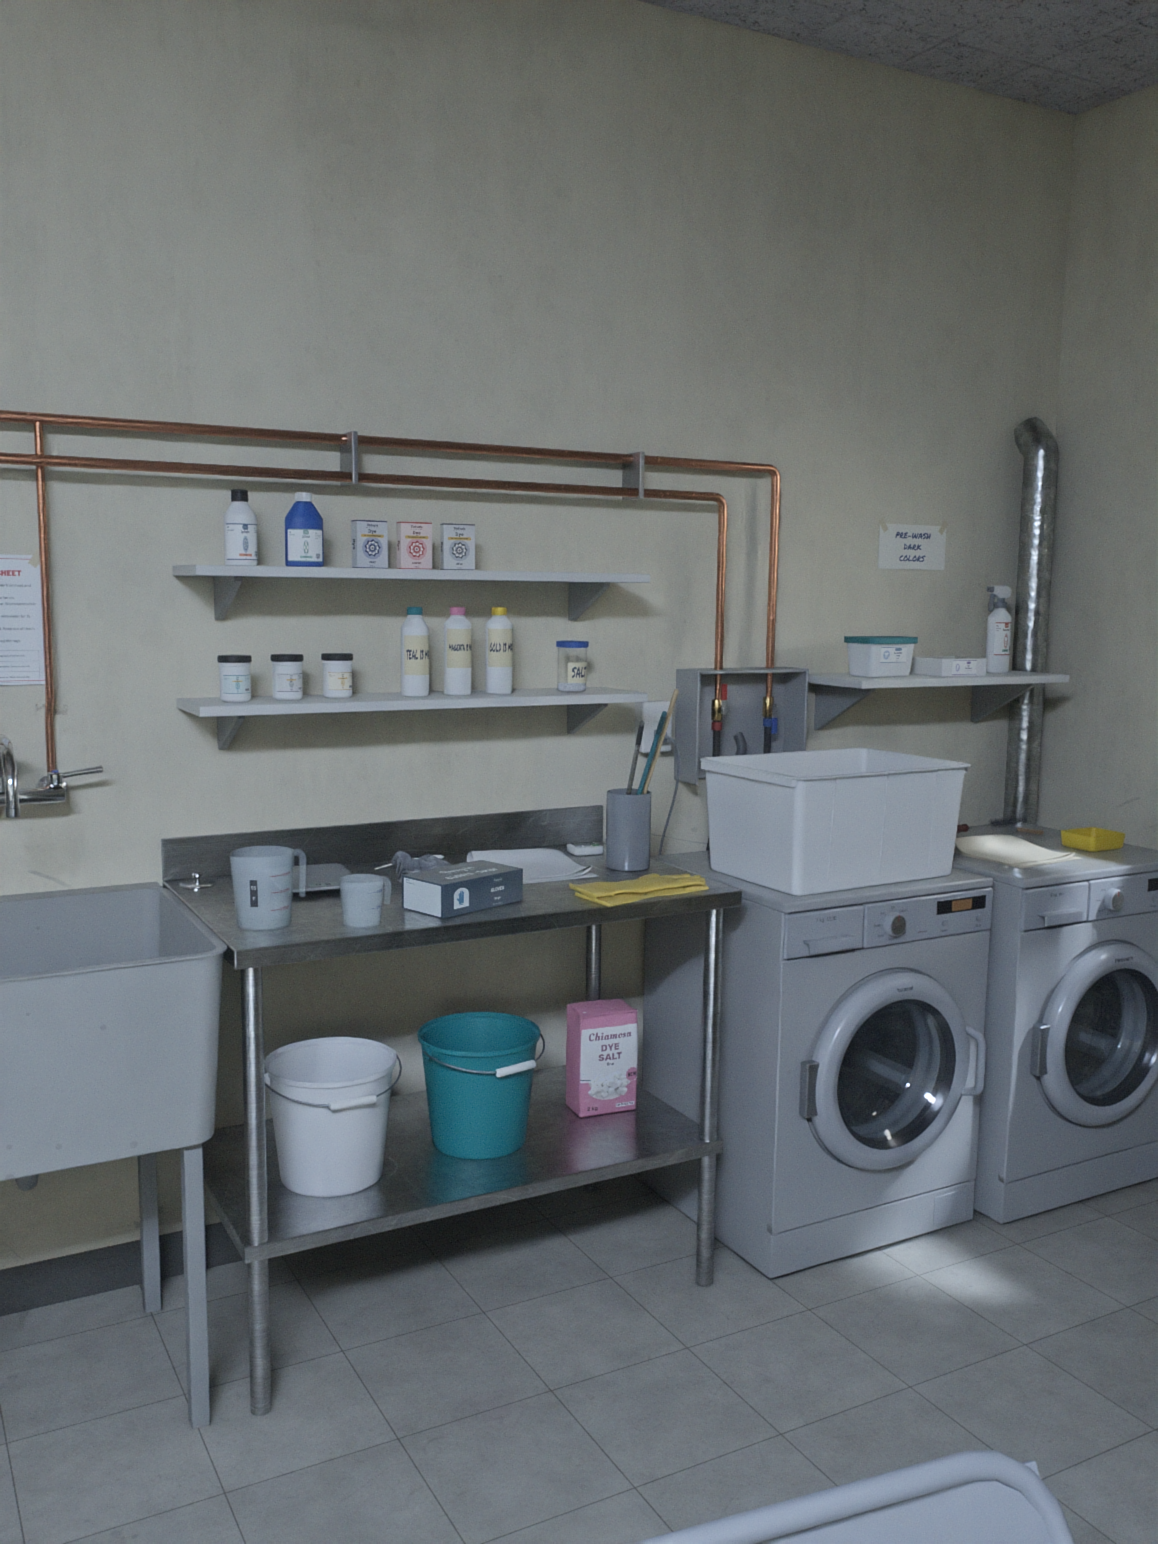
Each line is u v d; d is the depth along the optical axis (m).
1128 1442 2.346
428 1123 2.884
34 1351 2.580
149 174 2.566
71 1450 2.287
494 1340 2.638
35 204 2.477
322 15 2.684
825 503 3.453
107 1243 2.791
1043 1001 3.088
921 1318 2.739
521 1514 2.143
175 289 2.615
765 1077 2.832
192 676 2.727
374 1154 2.567
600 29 2.980
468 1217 3.153
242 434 2.664
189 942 2.433
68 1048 2.124
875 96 3.365
